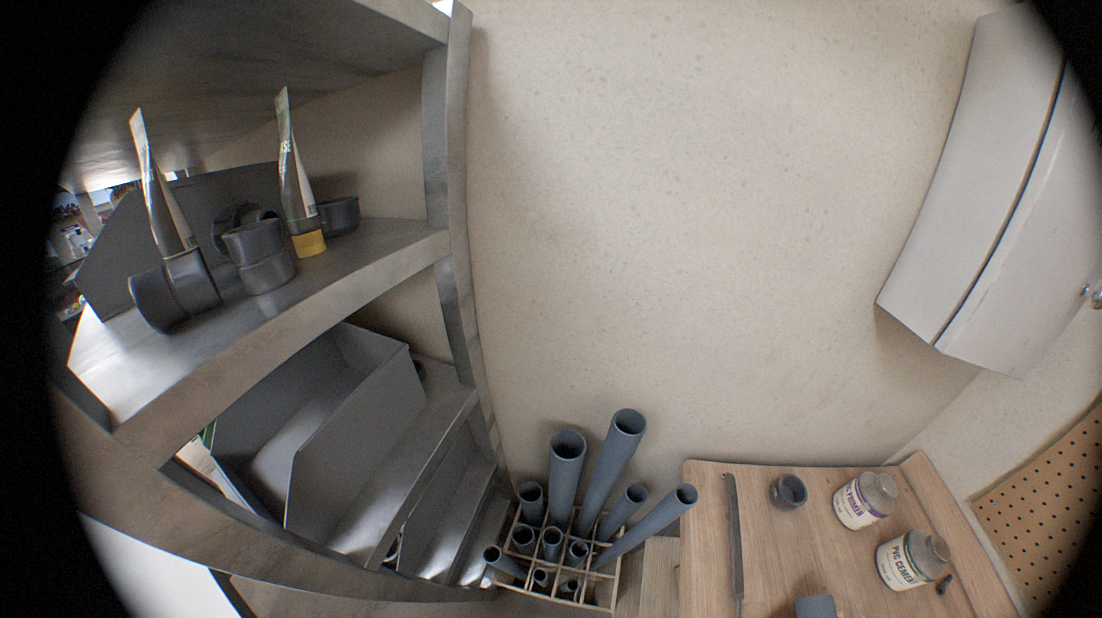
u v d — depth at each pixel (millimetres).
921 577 130
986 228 93
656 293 306
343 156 268
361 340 314
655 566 497
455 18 142
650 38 165
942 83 92
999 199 77
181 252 76
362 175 282
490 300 357
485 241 310
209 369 59
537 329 368
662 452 480
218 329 75
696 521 314
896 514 264
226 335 74
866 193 185
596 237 284
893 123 138
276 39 68
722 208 239
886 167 163
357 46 118
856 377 305
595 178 250
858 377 305
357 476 214
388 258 182
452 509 433
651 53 173
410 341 448
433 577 312
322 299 128
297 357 267
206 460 580
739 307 293
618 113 210
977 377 232
